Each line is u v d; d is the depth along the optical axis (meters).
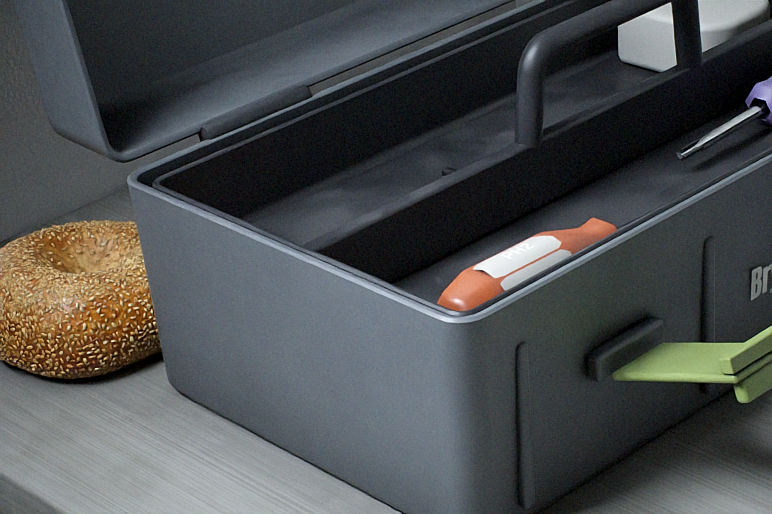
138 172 0.857
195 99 0.917
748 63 0.966
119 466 0.848
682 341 0.822
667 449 0.829
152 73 0.928
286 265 0.785
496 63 0.985
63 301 0.895
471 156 0.943
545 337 0.755
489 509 0.766
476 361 0.732
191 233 0.827
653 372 0.759
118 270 0.911
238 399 0.854
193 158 0.876
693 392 0.840
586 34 0.872
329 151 0.922
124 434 0.870
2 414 0.892
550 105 0.989
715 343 0.770
